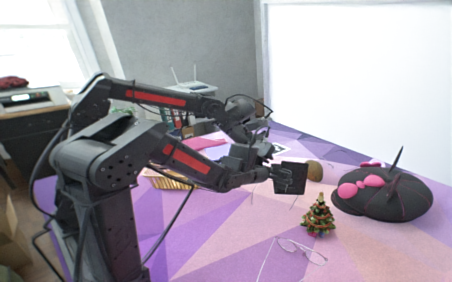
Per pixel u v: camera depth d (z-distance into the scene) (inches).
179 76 96.98
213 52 101.84
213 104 27.88
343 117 45.18
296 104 51.74
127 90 23.53
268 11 47.41
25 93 77.90
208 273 24.20
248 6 103.61
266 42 50.32
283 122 56.56
